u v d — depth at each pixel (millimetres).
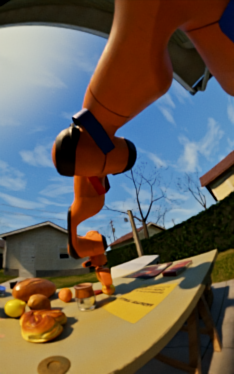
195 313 215
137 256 4409
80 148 175
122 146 226
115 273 989
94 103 124
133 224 2467
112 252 6206
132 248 4800
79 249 359
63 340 72
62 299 272
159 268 660
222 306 429
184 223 3036
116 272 990
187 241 2835
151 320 143
